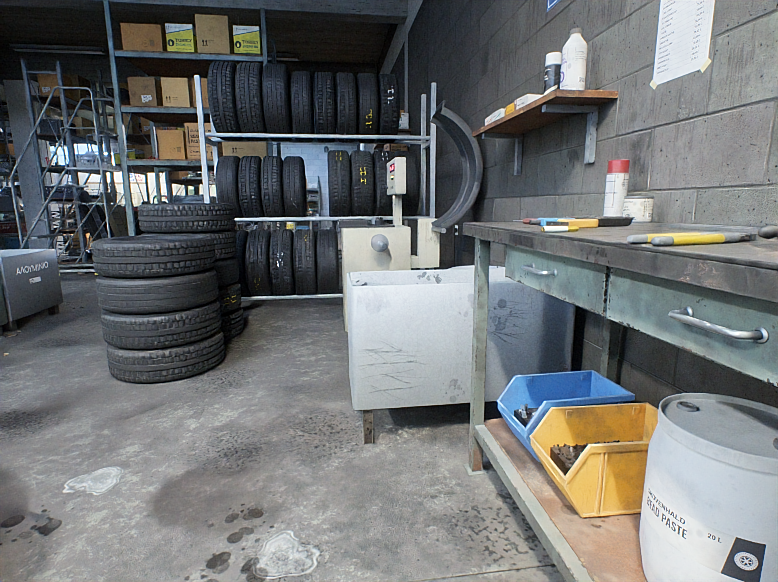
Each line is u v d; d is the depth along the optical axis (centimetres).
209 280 257.0
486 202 297.0
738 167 113.6
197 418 203.0
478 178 289.8
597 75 171.5
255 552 124.3
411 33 536.0
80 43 779.0
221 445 179.9
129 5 521.7
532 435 126.7
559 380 152.0
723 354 55.0
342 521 136.2
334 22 696.4
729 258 49.9
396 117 379.1
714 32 119.5
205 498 147.4
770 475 71.0
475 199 293.0
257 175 373.4
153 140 590.9
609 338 157.7
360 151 394.3
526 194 236.4
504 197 267.1
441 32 398.1
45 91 647.4
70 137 649.2
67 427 195.4
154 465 166.3
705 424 83.9
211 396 226.3
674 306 62.7
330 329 347.3
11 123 834.4
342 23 700.4
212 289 260.8
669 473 81.5
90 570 118.5
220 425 196.4
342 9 545.2
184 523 135.8
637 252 64.8
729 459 73.2
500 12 263.8
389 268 327.6
